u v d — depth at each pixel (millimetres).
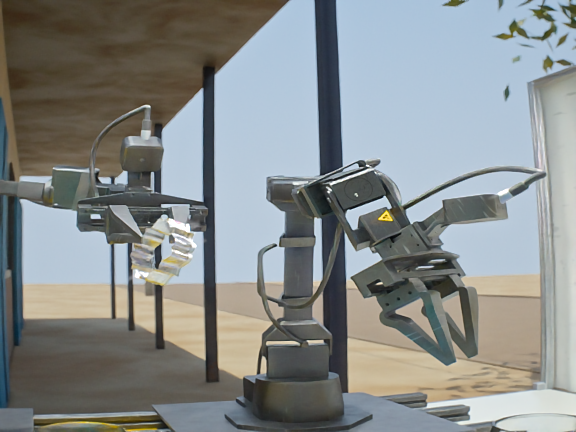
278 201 989
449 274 690
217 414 1135
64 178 947
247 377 1245
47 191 948
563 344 1430
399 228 676
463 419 1168
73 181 949
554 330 1462
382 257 670
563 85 1442
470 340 658
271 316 1037
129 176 889
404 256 615
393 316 628
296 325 1084
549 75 1438
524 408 1247
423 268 706
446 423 1028
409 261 650
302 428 994
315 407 1041
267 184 1026
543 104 1504
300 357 1090
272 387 1052
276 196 960
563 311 1435
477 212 612
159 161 885
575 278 1398
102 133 918
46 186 949
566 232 1426
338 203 695
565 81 1437
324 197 758
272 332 1082
